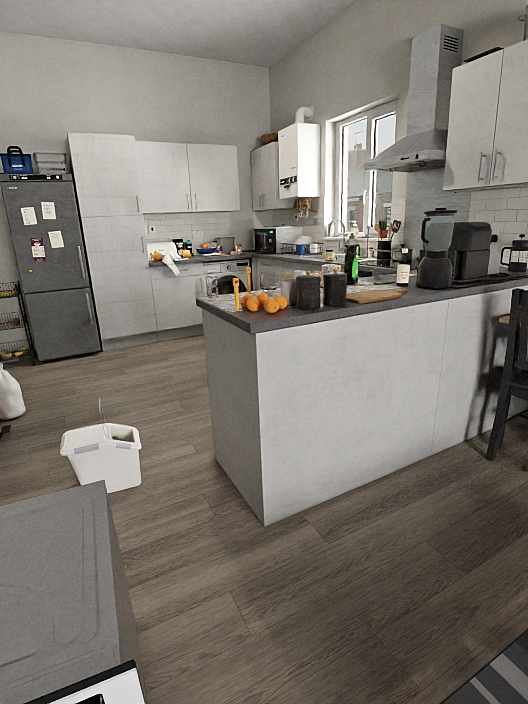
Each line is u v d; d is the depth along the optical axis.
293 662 1.107
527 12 1.932
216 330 1.739
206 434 2.386
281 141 4.151
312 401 1.571
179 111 4.308
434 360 1.869
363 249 3.731
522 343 1.766
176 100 4.264
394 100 3.243
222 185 4.424
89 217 3.666
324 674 1.072
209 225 4.801
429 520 1.621
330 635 1.179
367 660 1.102
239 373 1.576
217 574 1.412
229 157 4.377
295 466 1.622
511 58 1.991
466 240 1.880
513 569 1.366
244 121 4.671
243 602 1.300
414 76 2.643
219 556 1.491
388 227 3.539
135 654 0.954
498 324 2.046
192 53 4.140
